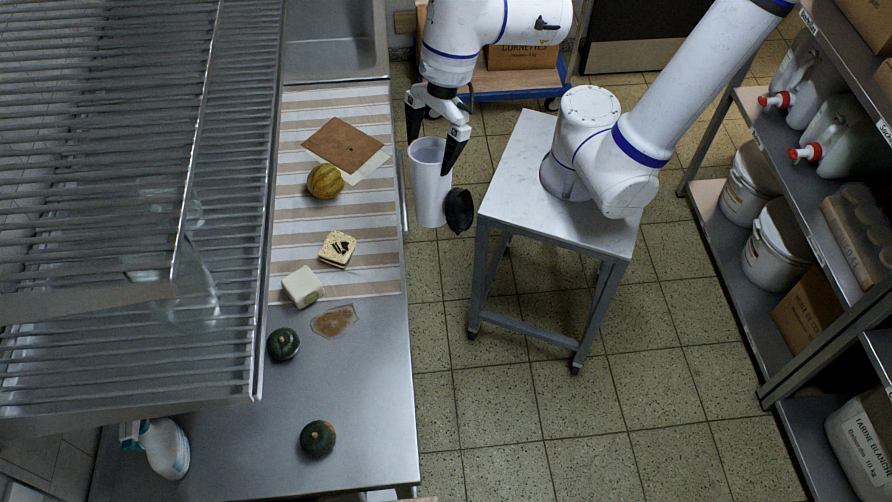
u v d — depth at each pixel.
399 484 1.226
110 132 0.731
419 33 2.793
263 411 1.298
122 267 0.624
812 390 2.297
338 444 1.262
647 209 2.771
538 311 2.468
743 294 2.389
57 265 1.057
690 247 2.657
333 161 1.693
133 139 1.148
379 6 2.103
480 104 3.138
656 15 2.997
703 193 2.674
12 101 0.758
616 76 3.278
